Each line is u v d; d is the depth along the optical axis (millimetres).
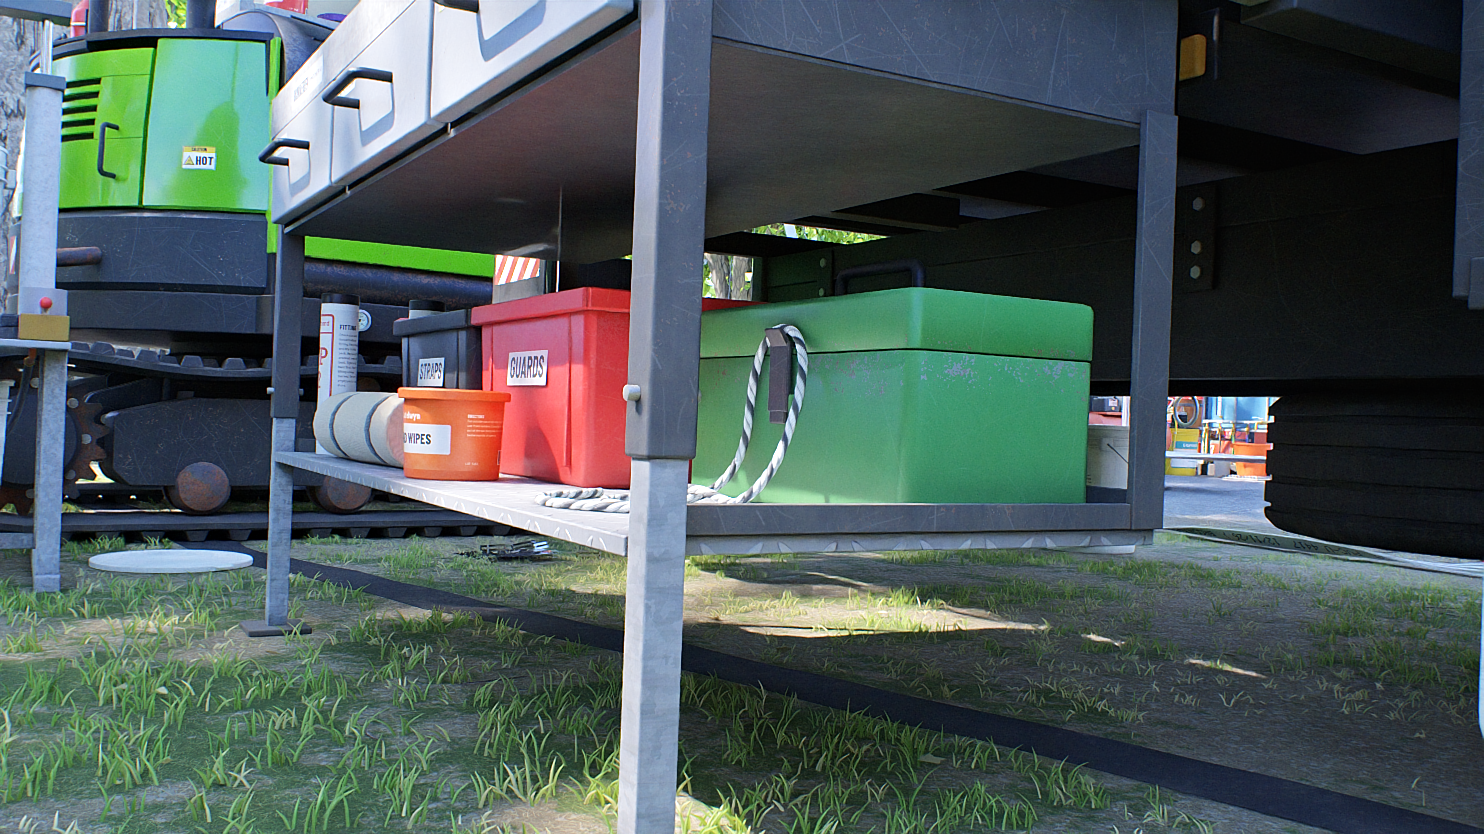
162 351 6630
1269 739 1470
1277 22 1164
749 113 1034
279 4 3695
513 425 1464
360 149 1392
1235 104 2211
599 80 949
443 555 2944
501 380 1501
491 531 3470
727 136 1122
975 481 988
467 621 2057
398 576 2572
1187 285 2086
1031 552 3579
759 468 1145
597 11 828
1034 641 2033
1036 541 981
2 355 2803
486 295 3479
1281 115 2274
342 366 1876
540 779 1180
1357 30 1178
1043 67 983
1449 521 1826
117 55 3179
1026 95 975
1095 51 1010
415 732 1316
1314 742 1464
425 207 1591
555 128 1116
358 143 1402
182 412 3079
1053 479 1028
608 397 1285
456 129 1157
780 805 1138
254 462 3173
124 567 2487
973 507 941
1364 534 1927
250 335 3163
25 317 2122
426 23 1179
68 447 2909
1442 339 1724
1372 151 2529
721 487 1137
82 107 3216
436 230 1796
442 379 1698
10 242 3413
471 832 1026
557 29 886
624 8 820
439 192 1475
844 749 1346
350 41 1477
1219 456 7619
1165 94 1049
